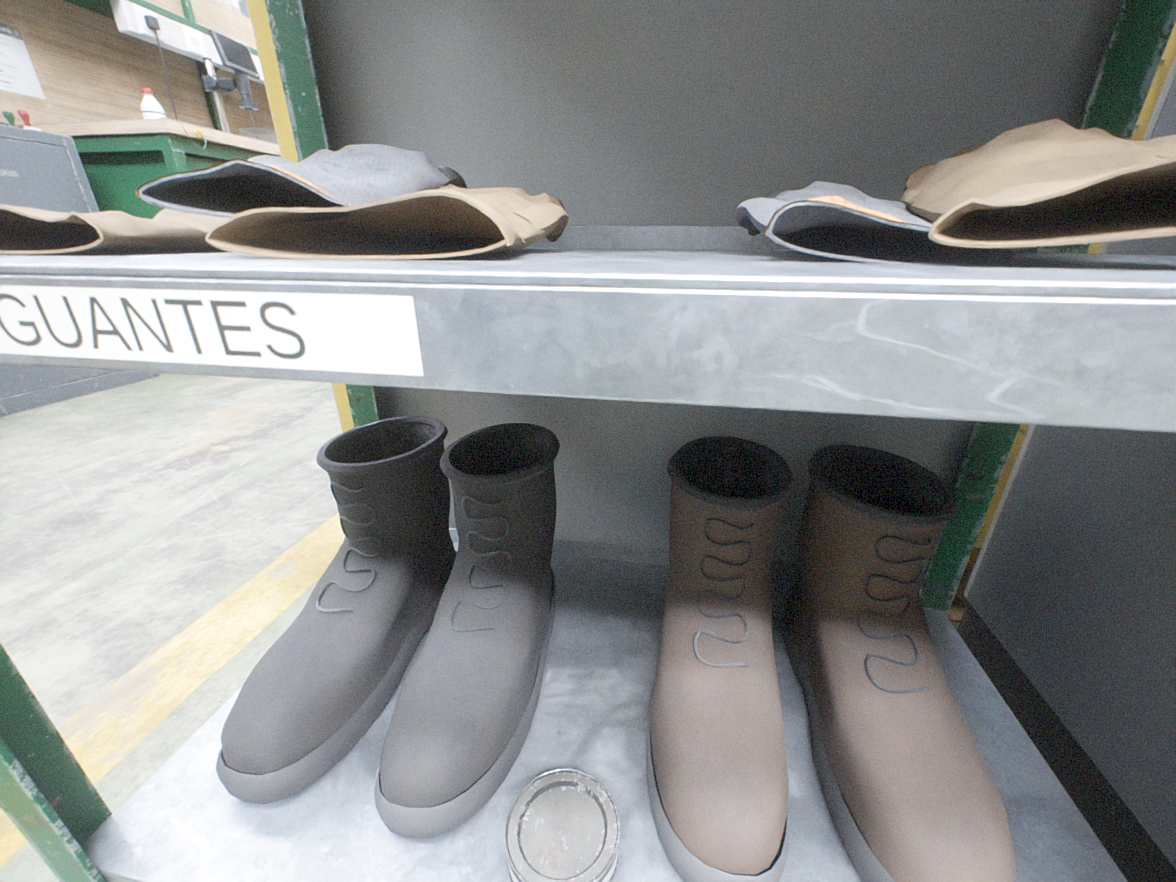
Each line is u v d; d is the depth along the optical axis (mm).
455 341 124
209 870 310
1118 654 363
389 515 435
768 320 109
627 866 313
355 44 441
